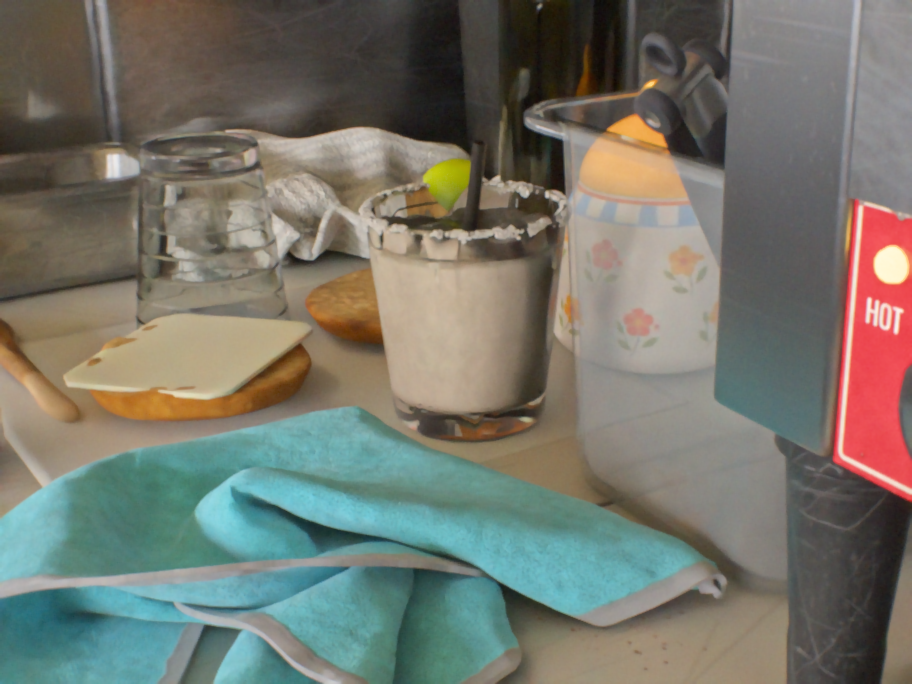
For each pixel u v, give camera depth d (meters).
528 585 0.456
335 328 0.693
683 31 0.872
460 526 0.457
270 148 0.920
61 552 0.446
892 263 0.310
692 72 0.438
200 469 0.531
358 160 0.921
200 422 0.624
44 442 0.607
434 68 1.004
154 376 0.610
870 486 0.361
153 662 0.440
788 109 0.331
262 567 0.420
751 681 0.430
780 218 0.341
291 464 0.540
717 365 0.373
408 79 0.996
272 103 0.951
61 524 0.463
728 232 0.359
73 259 0.796
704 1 0.873
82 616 0.468
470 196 0.574
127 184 0.782
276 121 0.957
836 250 0.326
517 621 0.464
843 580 0.374
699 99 0.440
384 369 0.680
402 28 0.982
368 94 0.984
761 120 0.340
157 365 0.622
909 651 0.443
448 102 1.018
